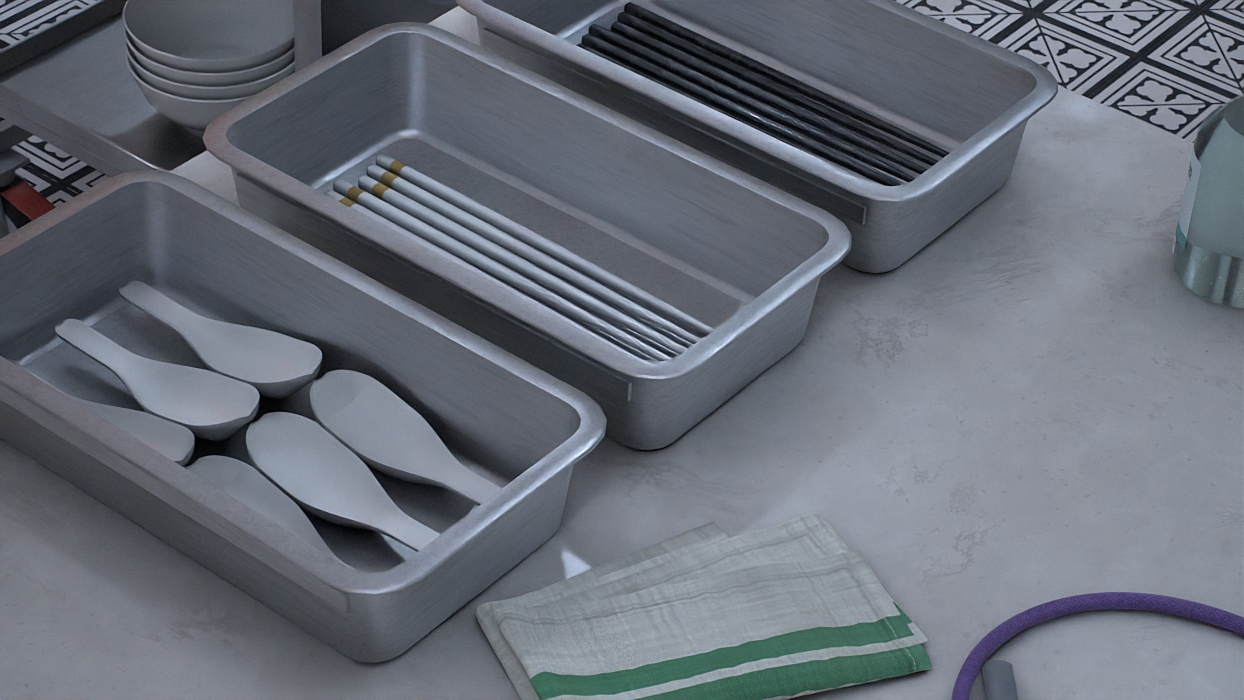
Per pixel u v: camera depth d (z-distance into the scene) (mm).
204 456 1375
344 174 1572
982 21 3485
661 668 1261
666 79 1652
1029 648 1295
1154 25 3495
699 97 1641
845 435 1412
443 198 1550
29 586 1300
